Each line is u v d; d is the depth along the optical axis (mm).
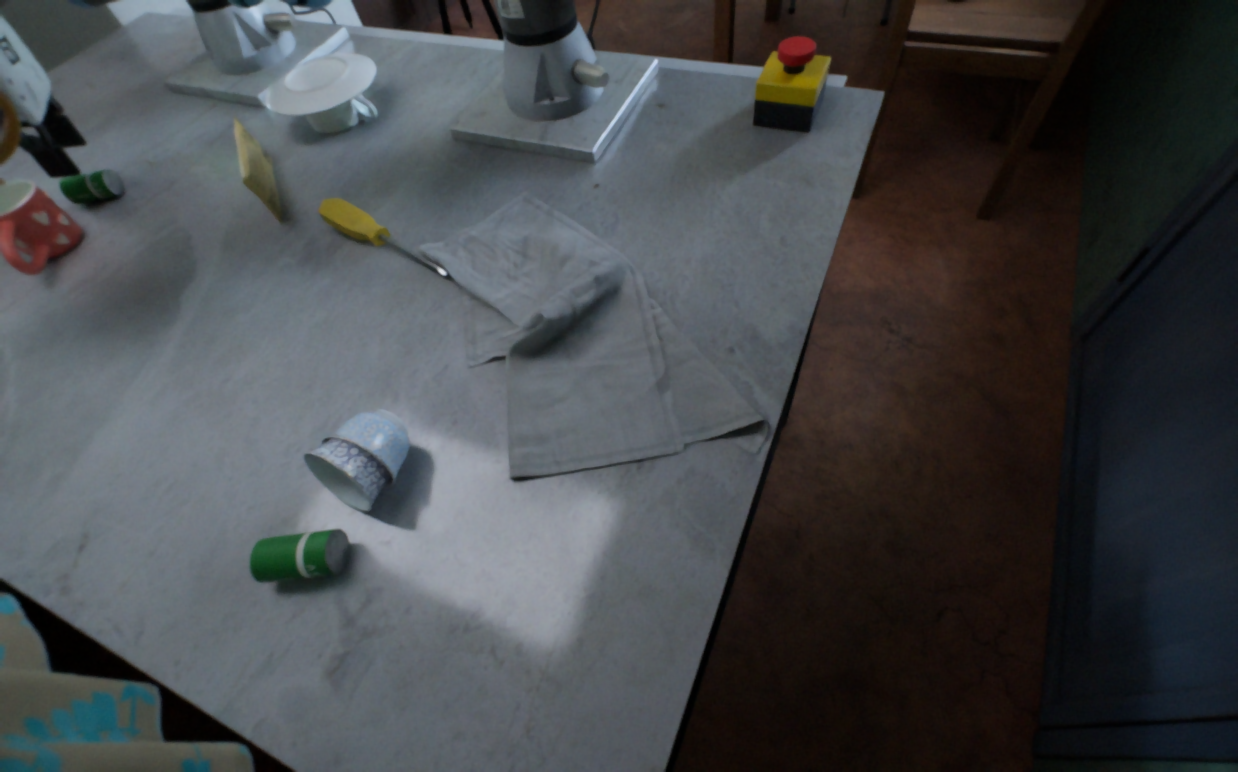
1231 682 631
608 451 459
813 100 624
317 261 634
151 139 827
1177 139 1162
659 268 567
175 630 422
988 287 1473
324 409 519
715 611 385
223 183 742
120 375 572
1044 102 1333
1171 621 741
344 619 411
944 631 1054
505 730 361
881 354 1400
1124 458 970
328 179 719
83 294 650
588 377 500
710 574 399
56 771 255
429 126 759
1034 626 1042
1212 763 609
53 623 1266
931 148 1796
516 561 420
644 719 355
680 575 401
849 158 625
